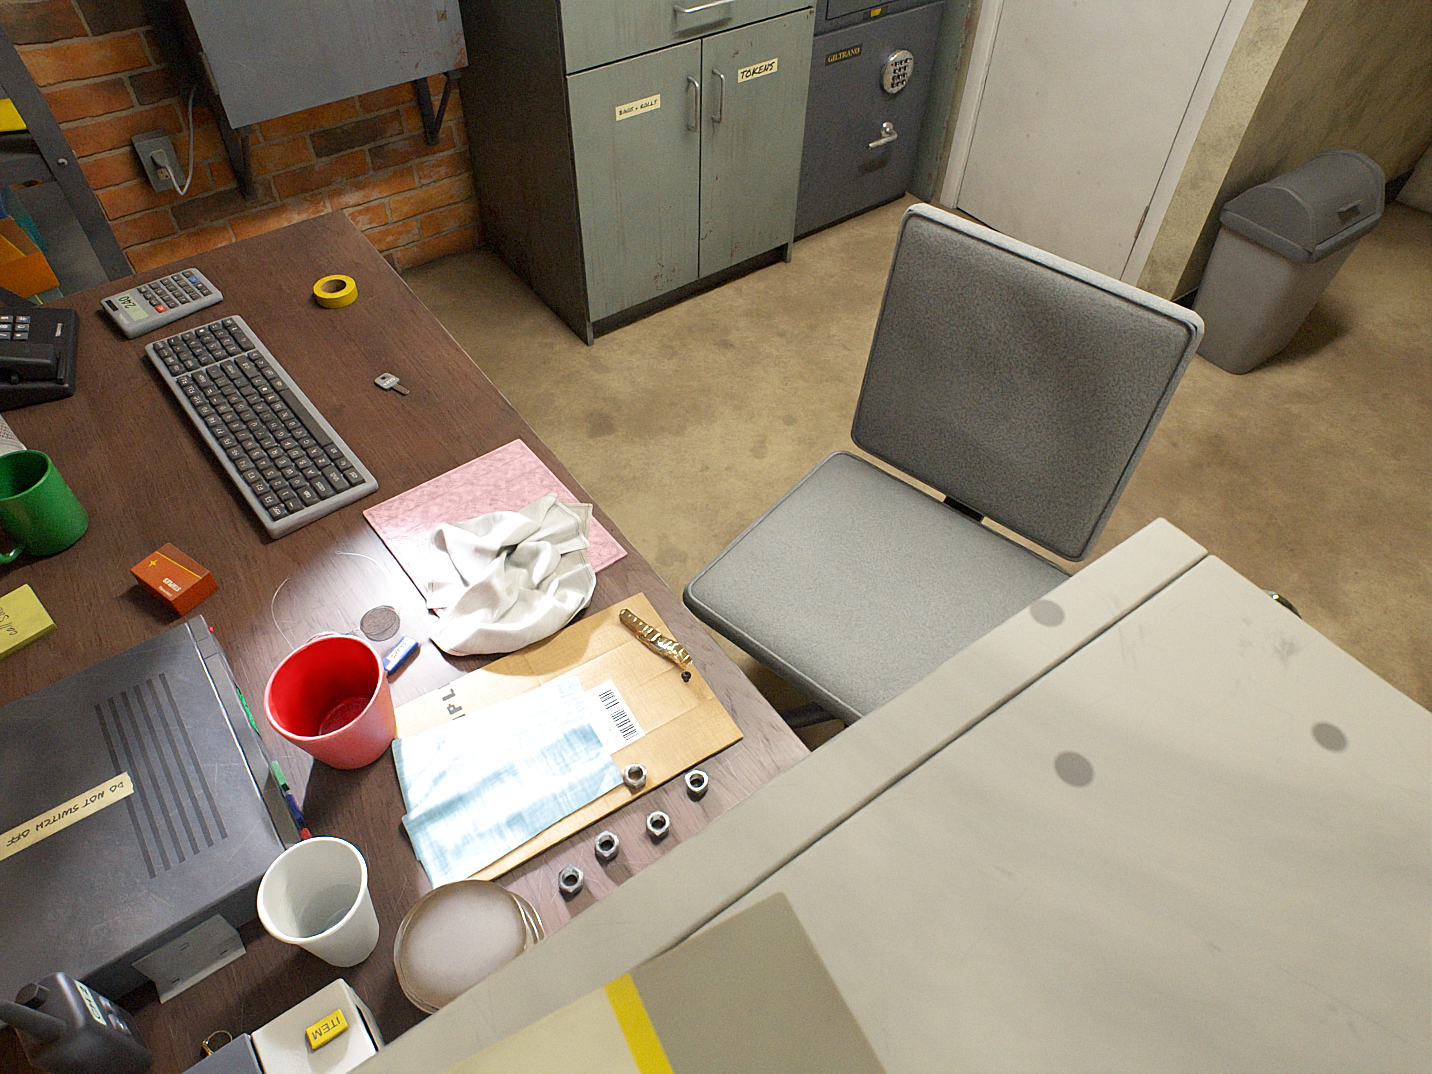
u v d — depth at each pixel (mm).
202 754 853
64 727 870
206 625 954
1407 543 2098
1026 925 252
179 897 768
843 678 1305
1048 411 1327
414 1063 230
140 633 1015
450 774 902
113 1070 704
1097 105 2472
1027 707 297
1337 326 2630
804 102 2445
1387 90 2505
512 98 2271
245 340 1320
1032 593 1413
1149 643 313
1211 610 323
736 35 2195
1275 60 2063
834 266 2809
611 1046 178
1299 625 319
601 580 1067
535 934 782
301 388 1284
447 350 1343
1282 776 282
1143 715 295
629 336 2579
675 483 2206
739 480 2214
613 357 2518
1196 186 2329
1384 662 1887
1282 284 2254
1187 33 2204
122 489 1156
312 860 763
